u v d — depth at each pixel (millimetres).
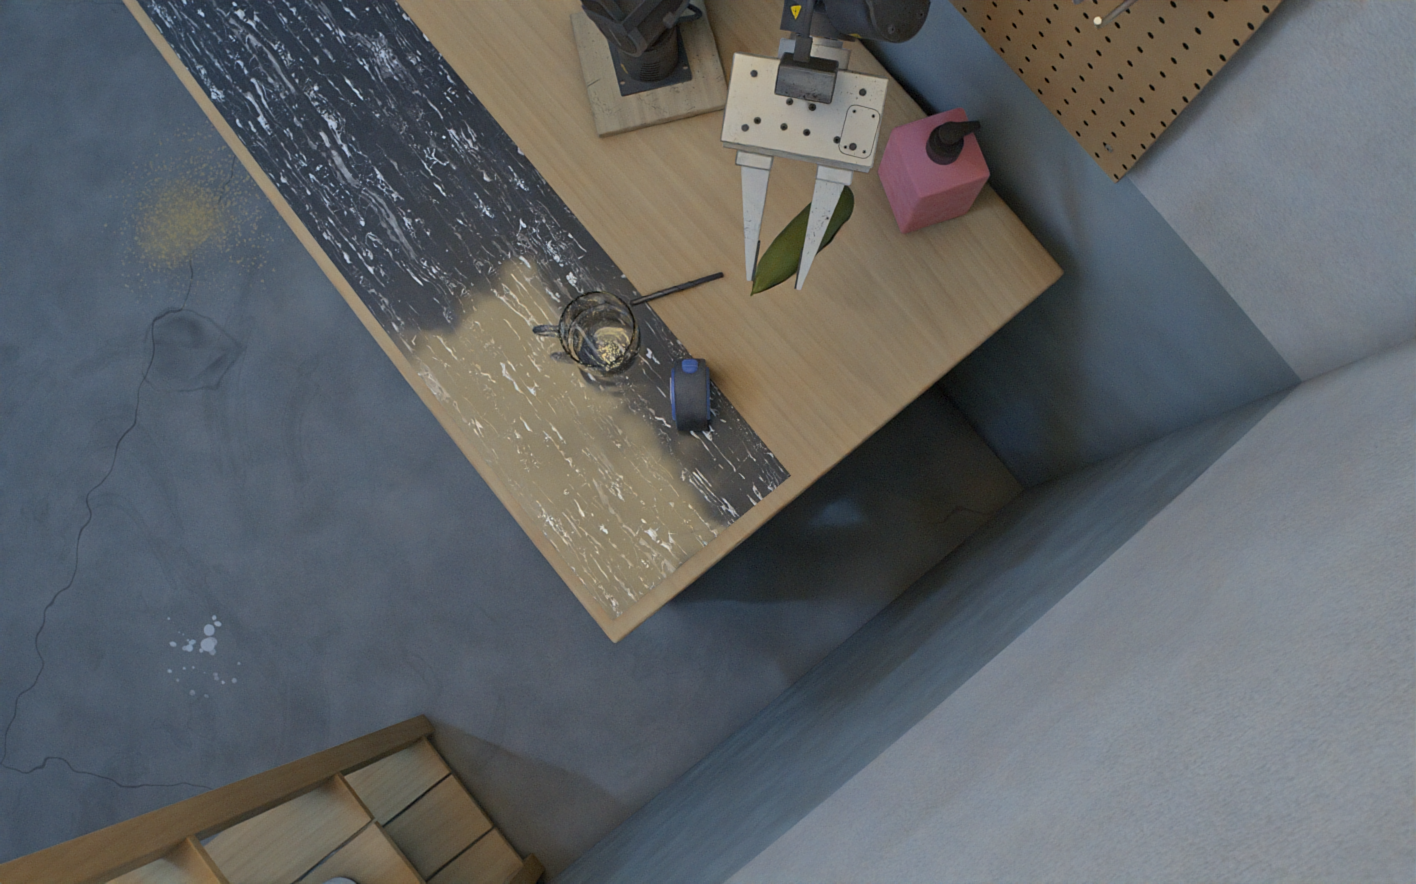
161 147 2280
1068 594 1054
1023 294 1322
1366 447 736
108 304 2236
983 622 1254
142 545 2171
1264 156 905
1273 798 428
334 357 2217
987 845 624
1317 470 781
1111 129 1028
